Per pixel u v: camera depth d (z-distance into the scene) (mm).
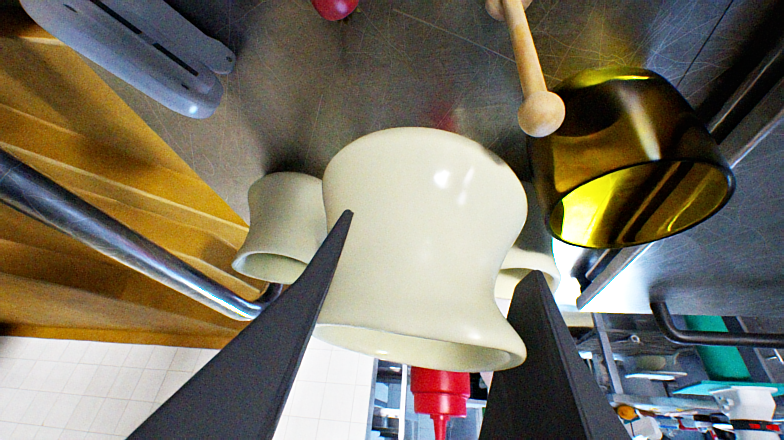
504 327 85
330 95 211
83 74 1084
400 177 106
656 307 371
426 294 90
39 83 1131
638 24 161
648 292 352
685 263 292
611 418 75
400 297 89
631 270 312
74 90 1144
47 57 1040
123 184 1357
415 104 212
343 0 143
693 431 5695
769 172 192
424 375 267
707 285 326
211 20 177
